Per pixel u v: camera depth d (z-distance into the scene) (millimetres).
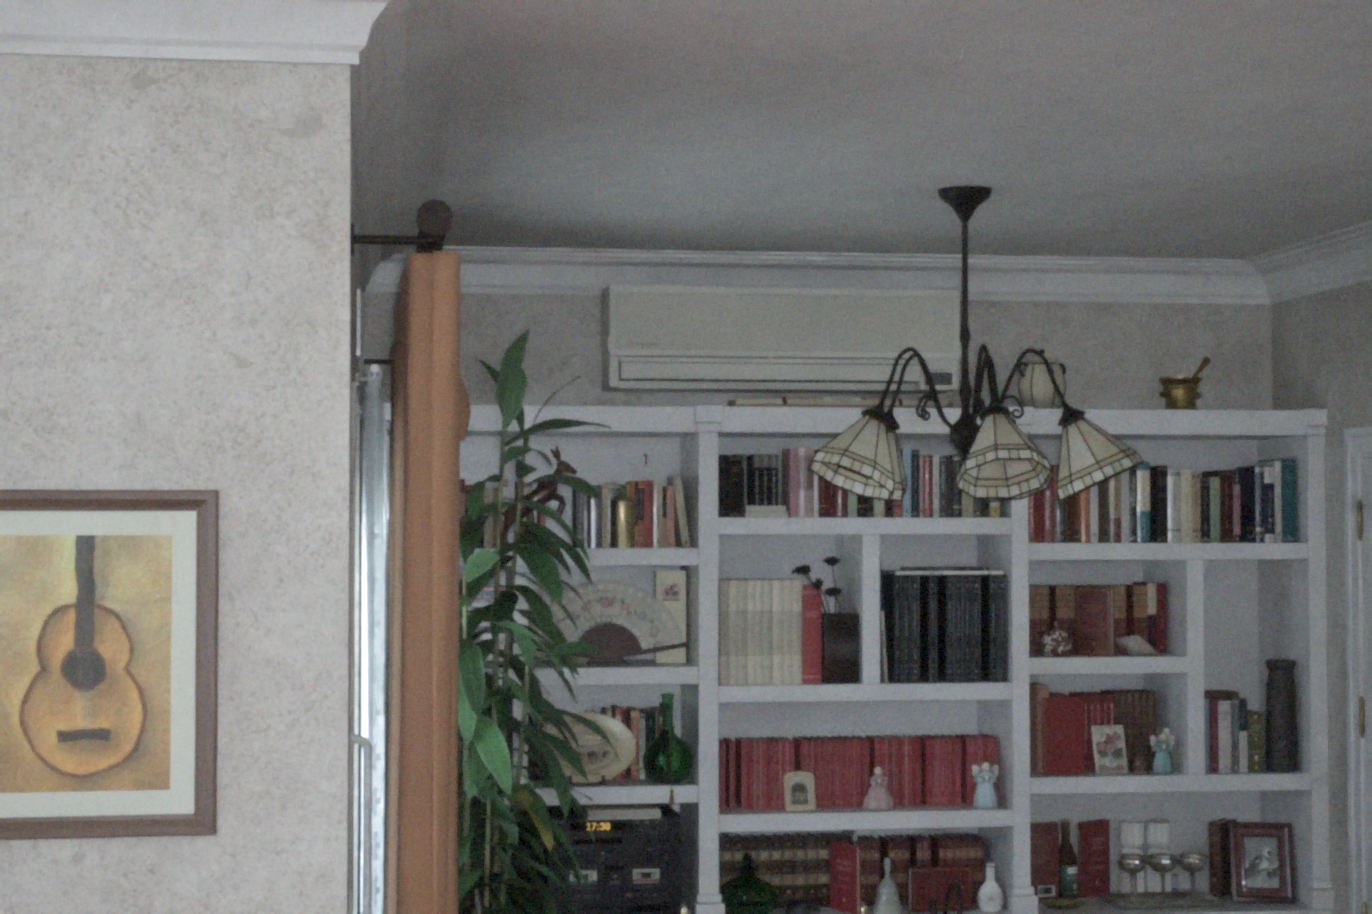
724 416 5981
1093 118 4184
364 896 4053
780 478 6360
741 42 3519
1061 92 3931
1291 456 6316
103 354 3083
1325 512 6207
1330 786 6177
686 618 6183
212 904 3082
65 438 3073
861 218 5547
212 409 3102
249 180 3118
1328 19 3369
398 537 3587
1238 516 6228
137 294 3092
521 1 3243
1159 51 3592
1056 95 3958
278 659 3105
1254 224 5672
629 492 6059
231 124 3117
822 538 6372
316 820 3106
